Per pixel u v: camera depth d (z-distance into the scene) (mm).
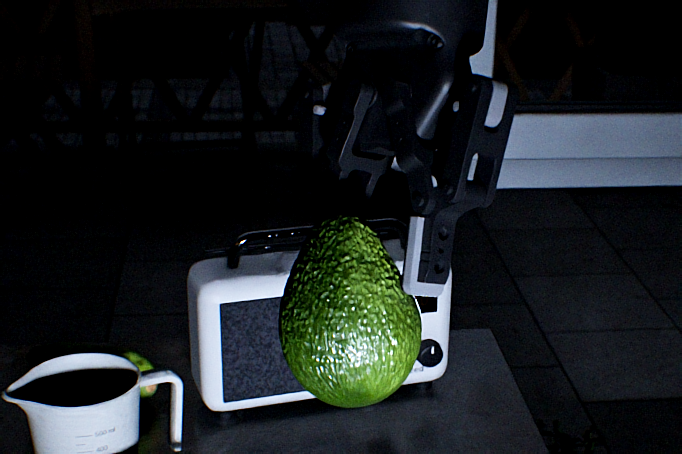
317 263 547
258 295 1105
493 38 1449
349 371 538
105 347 1185
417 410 1193
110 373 1045
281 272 1121
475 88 520
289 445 1123
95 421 966
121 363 1036
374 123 572
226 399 1135
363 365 538
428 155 548
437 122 554
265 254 1159
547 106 1525
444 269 550
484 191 538
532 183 1564
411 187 548
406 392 1227
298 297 547
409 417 1180
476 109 519
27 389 1002
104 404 962
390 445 1130
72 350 1197
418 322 562
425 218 547
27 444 1108
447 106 557
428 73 545
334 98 607
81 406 1056
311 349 540
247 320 1107
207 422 1157
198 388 1155
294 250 1171
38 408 960
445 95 542
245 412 1177
